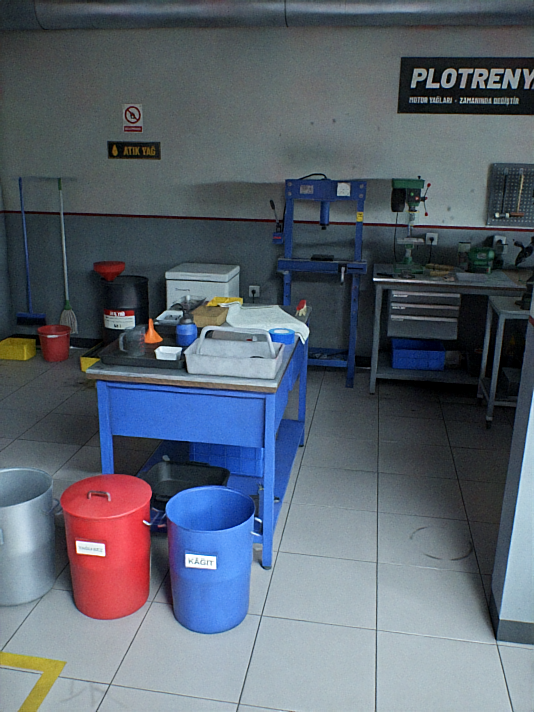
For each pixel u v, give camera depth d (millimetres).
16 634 2492
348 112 5143
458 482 3732
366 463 3937
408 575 2892
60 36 5334
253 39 5104
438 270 5163
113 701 2198
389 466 3906
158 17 4610
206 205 5533
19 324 6135
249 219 5508
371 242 5398
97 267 5304
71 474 3732
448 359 5241
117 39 5269
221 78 5225
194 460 3414
